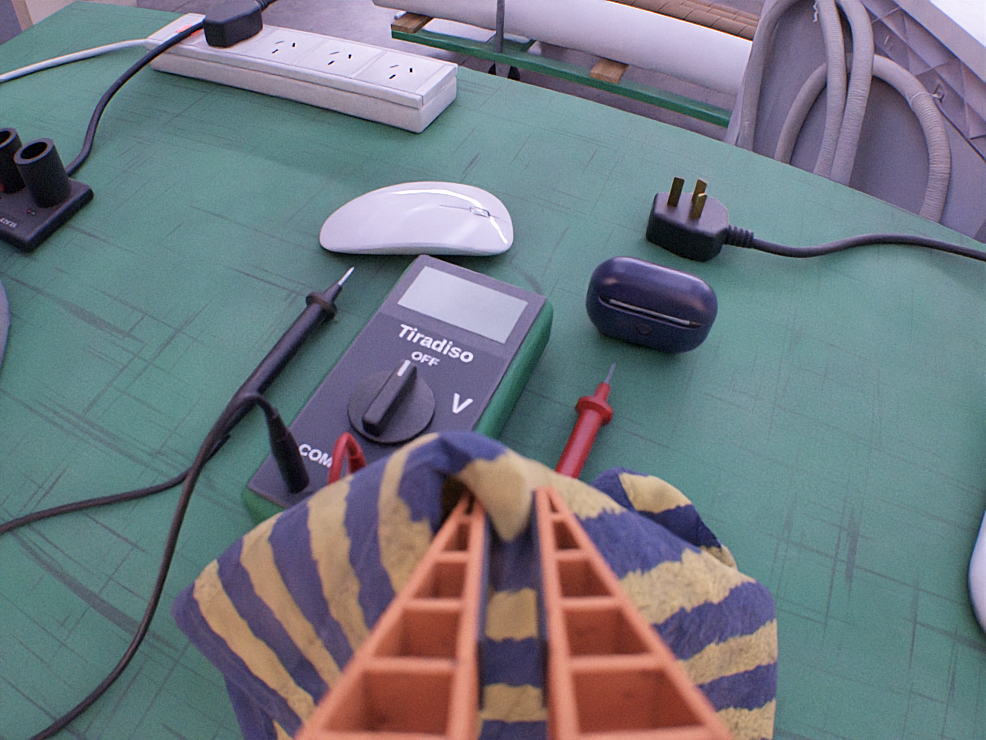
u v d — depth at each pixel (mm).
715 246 388
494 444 136
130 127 465
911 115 642
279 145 451
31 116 479
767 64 938
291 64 467
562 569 112
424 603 99
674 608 177
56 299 355
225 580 188
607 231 409
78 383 320
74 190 399
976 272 414
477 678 93
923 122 598
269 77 477
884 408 337
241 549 185
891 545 287
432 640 99
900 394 343
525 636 150
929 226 441
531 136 469
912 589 273
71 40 568
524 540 132
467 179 434
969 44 531
